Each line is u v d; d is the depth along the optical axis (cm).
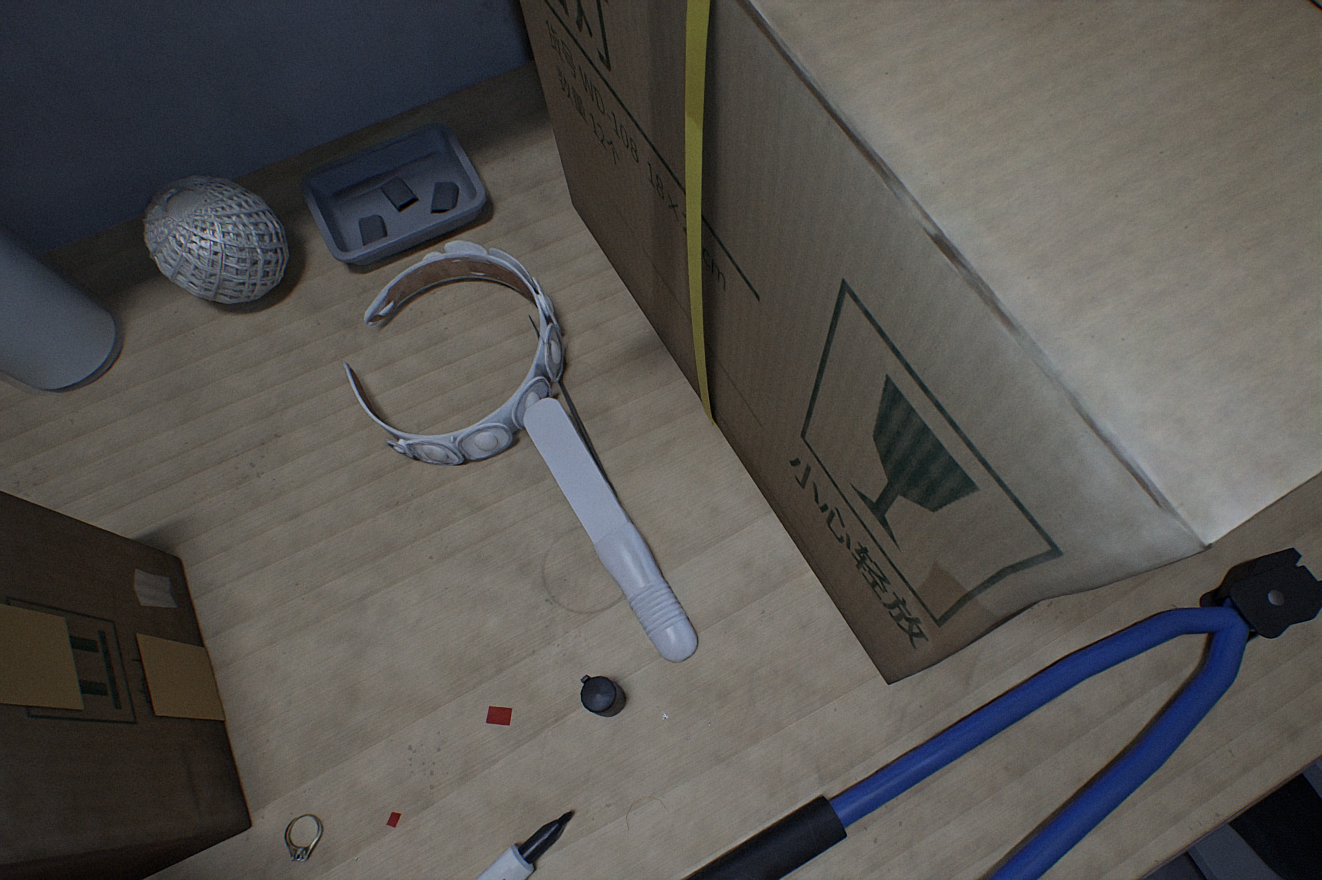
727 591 42.7
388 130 53.3
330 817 38.8
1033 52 18.3
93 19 41.8
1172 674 41.3
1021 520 20.0
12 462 45.0
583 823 38.7
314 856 38.2
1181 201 16.9
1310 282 16.2
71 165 47.5
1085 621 42.3
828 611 42.4
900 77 18.0
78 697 31.2
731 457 45.4
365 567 43.0
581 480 42.3
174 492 44.4
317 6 46.7
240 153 52.2
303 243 50.1
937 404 20.5
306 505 44.2
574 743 40.0
